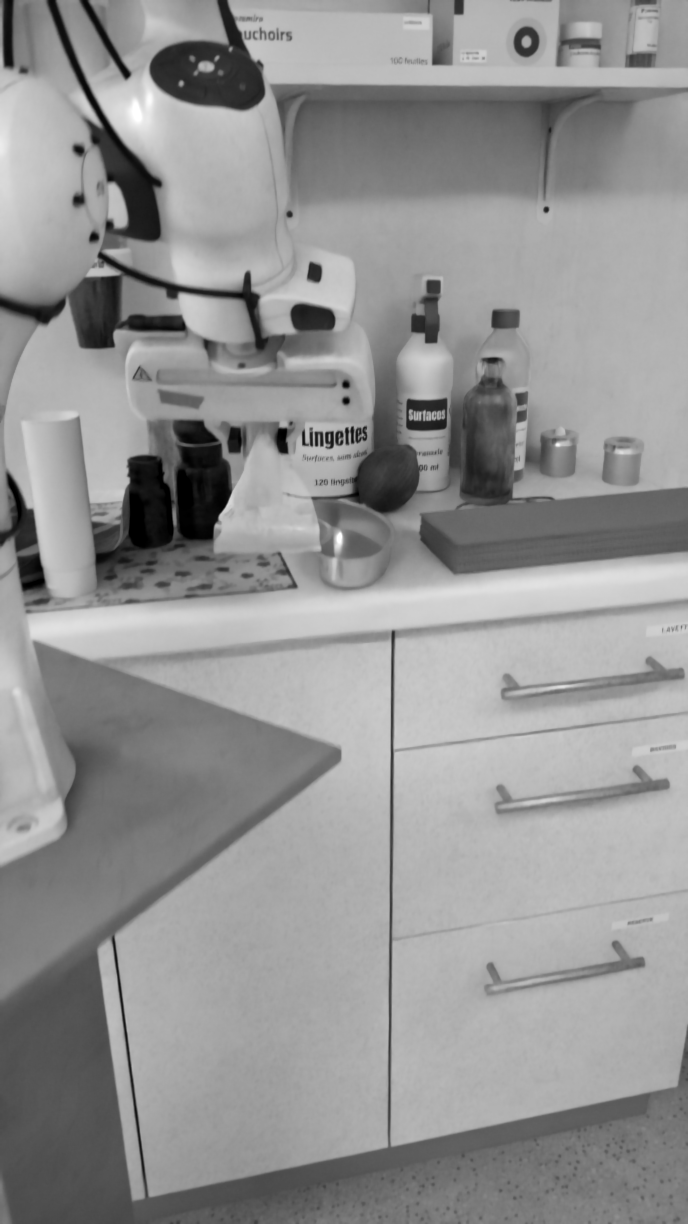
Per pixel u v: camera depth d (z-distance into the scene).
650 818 1.136
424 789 1.051
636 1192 1.318
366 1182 1.336
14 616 0.554
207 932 1.059
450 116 1.178
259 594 0.930
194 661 0.936
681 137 1.247
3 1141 0.636
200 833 0.558
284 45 0.985
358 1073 1.188
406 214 1.209
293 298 0.701
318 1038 1.152
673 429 1.400
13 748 0.549
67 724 0.674
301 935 1.089
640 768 1.095
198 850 0.543
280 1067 1.157
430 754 1.035
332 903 1.082
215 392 0.796
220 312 0.702
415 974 1.148
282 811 1.022
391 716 1.020
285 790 0.599
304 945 1.095
